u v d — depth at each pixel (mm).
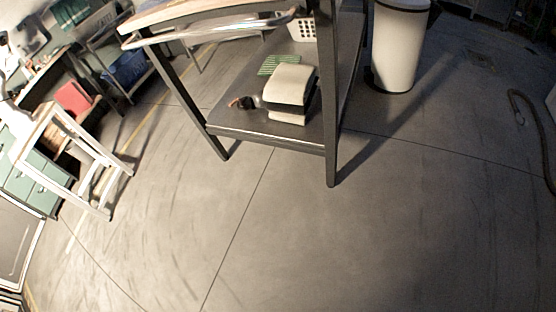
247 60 1787
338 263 826
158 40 426
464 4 1586
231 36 1488
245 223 1007
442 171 921
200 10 415
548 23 1046
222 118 983
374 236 851
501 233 672
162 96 1795
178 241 1019
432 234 786
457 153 946
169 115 1603
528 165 771
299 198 1021
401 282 721
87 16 1420
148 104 1788
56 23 1153
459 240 733
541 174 712
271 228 969
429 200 867
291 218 976
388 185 956
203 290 864
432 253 744
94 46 1248
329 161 825
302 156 1143
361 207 932
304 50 1167
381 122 1155
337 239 881
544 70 1080
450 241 745
